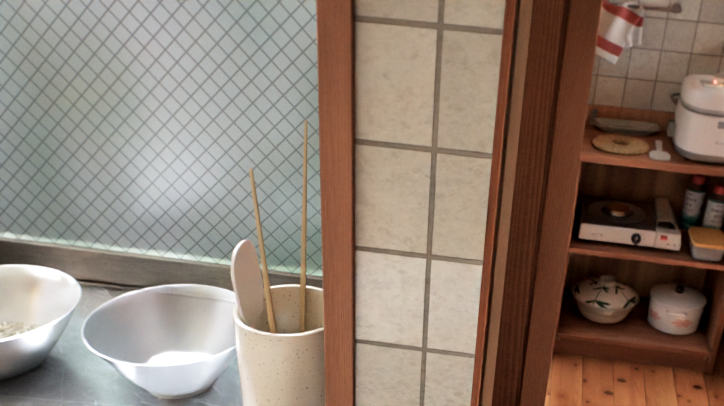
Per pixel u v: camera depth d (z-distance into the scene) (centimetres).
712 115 250.1
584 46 77.9
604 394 277.3
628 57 279.2
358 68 68.1
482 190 71.9
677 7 268.1
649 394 279.1
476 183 71.7
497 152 75.8
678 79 280.5
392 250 76.1
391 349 81.6
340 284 77.7
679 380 288.1
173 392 98.2
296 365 87.4
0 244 122.6
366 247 76.3
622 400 274.9
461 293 77.3
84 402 98.4
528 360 96.3
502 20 64.6
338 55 67.0
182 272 120.6
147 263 120.7
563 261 89.3
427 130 69.9
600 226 275.0
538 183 85.3
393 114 69.6
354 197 73.8
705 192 288.9
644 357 294.9
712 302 296.4
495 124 69.5
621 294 296.0
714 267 272.0
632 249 277.8
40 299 109.1
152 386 96.1
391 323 80.1
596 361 295.4
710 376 291.7
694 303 293.2
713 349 287.2
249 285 89.2
